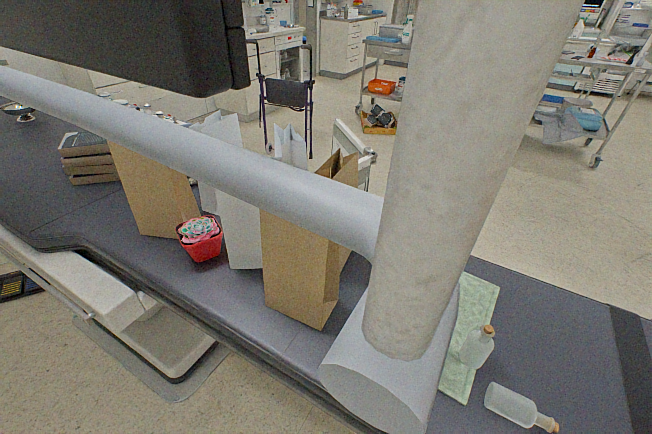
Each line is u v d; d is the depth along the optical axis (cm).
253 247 66.8
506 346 56.9
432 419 47.0
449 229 8.6
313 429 121.6
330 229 22.4
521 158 318.3
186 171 29.2
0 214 82.7
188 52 12.9
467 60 6.1
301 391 55.2
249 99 351.9
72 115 37.3
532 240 216.3
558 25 5.7
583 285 185.1
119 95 247.7
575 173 296.3
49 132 123.3
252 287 65.7
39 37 17.9
